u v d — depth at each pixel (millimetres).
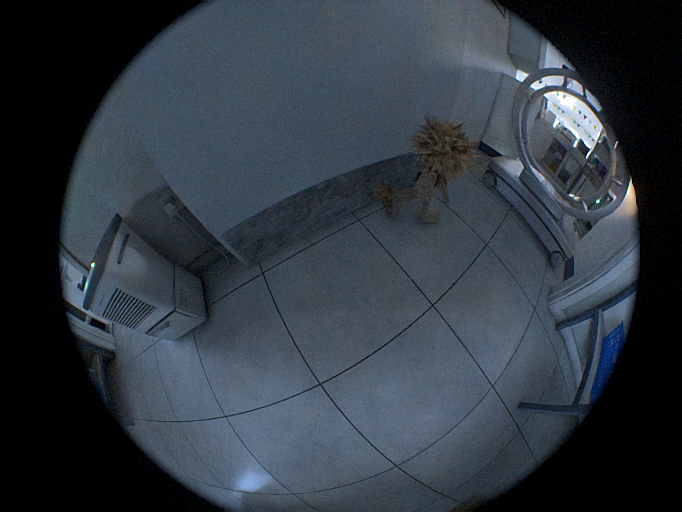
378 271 524
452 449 175
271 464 161
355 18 95
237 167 280
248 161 287
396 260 542
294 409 304
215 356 365
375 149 464
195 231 395
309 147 350
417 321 436
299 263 546
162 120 91
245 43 79
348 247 573
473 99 585
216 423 217
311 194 470
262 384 338
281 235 522
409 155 566
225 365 354
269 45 106
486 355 347
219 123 184
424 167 440
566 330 243
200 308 409
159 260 285
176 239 373
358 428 274
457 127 317
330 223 630
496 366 316
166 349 328
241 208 361
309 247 577
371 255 555
